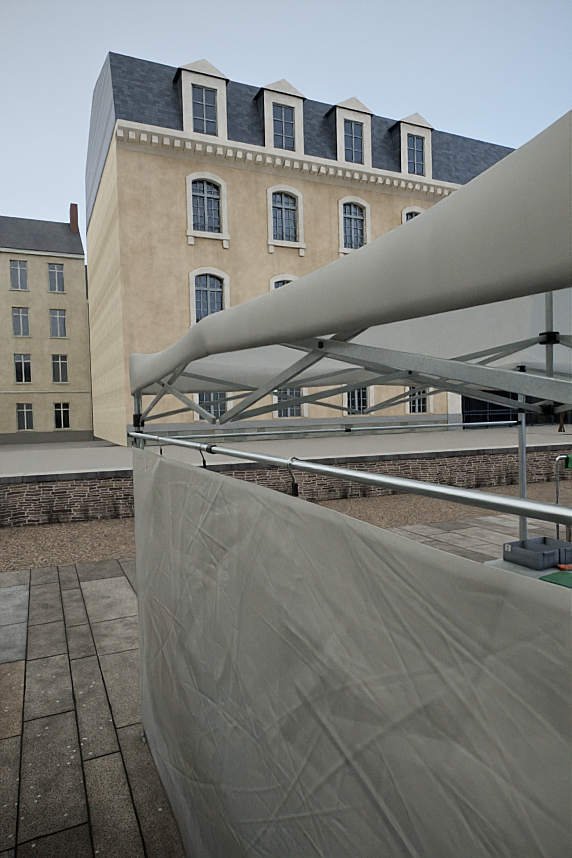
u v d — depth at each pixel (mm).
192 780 1991
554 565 3655
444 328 3110
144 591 2671
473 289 623
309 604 1053
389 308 765
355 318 845
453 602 660
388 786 833
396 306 750
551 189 524
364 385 1907
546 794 568
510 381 625
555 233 521
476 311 3041
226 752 1591
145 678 2889
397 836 817
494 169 626
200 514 1743
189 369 3188
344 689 944
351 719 927
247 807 1435
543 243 534
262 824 1335
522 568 3653
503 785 623
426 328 3072
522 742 595
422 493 713
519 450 4277
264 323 1158
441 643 697
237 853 1533
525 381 605
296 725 1129
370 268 795
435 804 733
